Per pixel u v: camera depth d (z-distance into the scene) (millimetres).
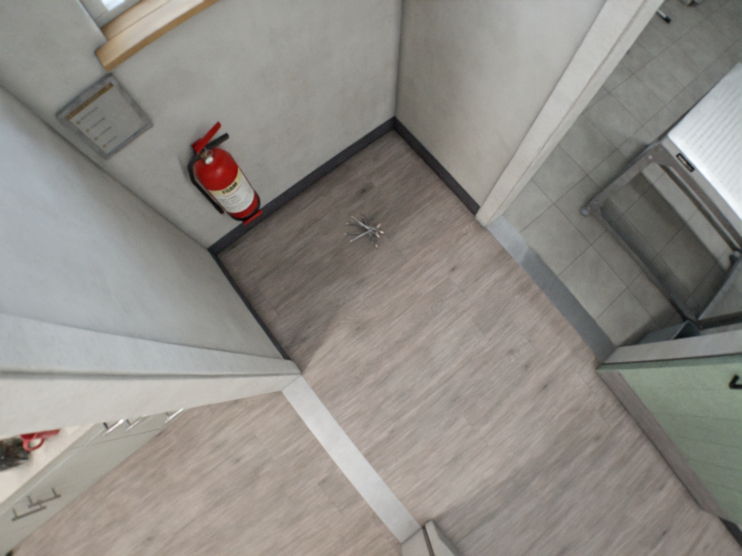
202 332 1014
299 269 2036
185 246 1522
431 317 1979
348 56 1477
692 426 1415
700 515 1719
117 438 1349
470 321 1975
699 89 2356
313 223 2095
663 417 1581
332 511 1759
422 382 1905
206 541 1713
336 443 1836
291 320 1974
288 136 1658
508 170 1569
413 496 1777
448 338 1955
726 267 2045
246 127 1434
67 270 567
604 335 1956
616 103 2300
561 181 2161
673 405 1460
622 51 904
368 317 1979
